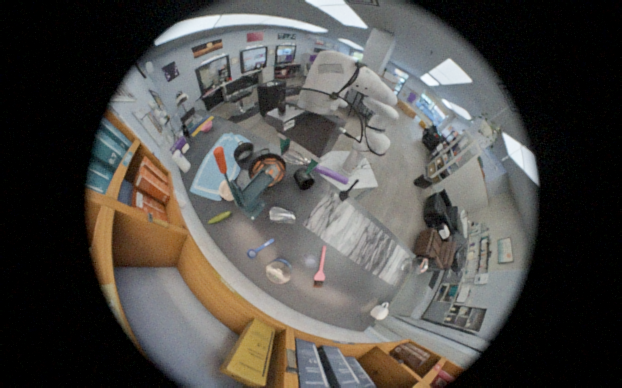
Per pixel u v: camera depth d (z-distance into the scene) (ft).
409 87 9.382
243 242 1.717
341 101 0.587
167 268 0.279
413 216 5.754
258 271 1.619
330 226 1.957
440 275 4.720
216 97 5.811
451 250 2.884
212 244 1.498
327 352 0.311
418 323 1.643
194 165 1.950
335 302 1.589
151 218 0.165
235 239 1.708
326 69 0.328
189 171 1.888
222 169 0.856
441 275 4.720
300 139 0.790
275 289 1.565
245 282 1.375
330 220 1.984
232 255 1.621
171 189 0.581
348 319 1.471
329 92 0.463
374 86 0.441
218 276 0.527
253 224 1.822
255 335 0.280
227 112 6.705
